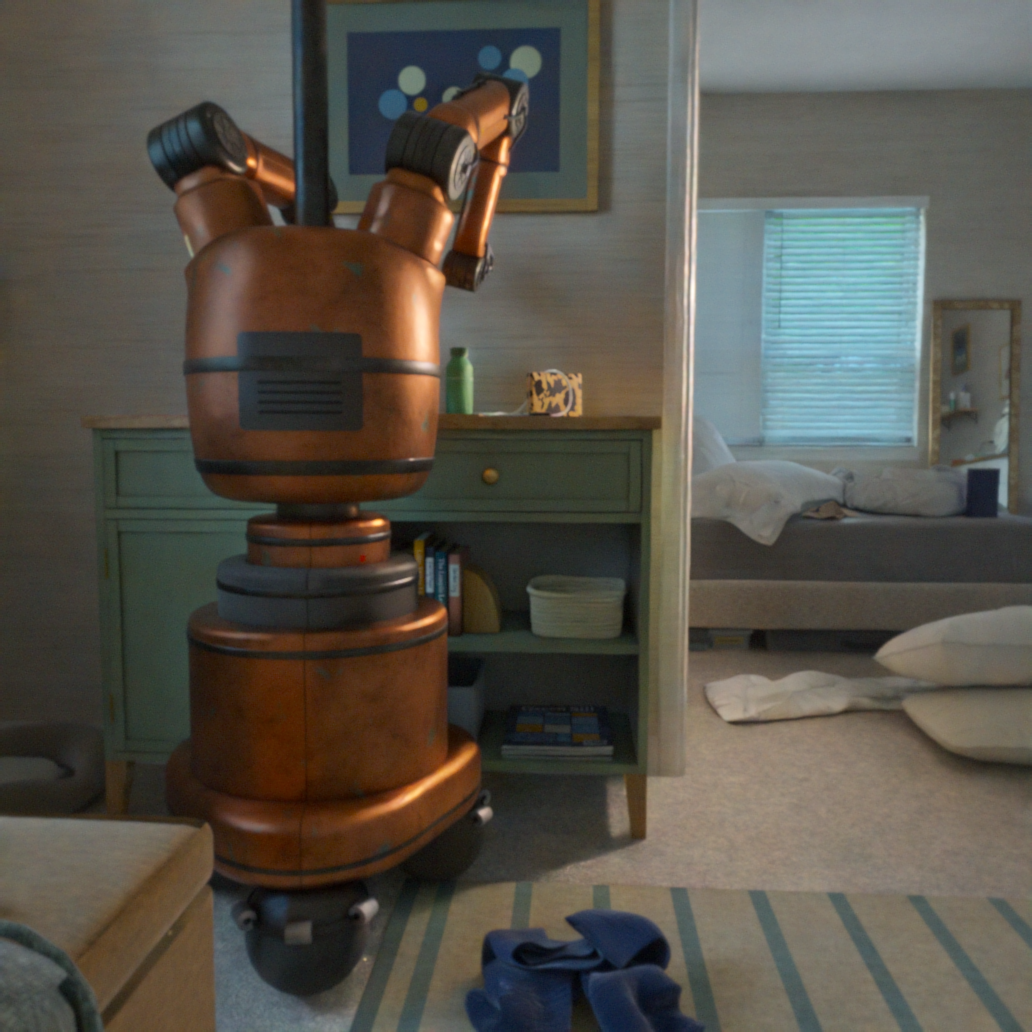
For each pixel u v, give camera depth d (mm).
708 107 5606
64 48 2085
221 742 1333
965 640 2218
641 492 1752
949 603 3176
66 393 2155
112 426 1778
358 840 1266
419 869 1569
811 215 5662
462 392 1966
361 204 2049
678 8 1981
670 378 2051
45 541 2190
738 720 2514
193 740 1400
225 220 1383
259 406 1260
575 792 2041
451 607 1829
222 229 1382
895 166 5569
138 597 1829
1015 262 5576
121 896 768
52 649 2212
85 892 764
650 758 2132
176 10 2062
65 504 2179
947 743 2173
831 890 1610
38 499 2182
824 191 5607
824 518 3364
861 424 5768
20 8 2083
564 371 2080
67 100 2095
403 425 1330
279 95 2065
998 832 1844
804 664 3155
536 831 1843
